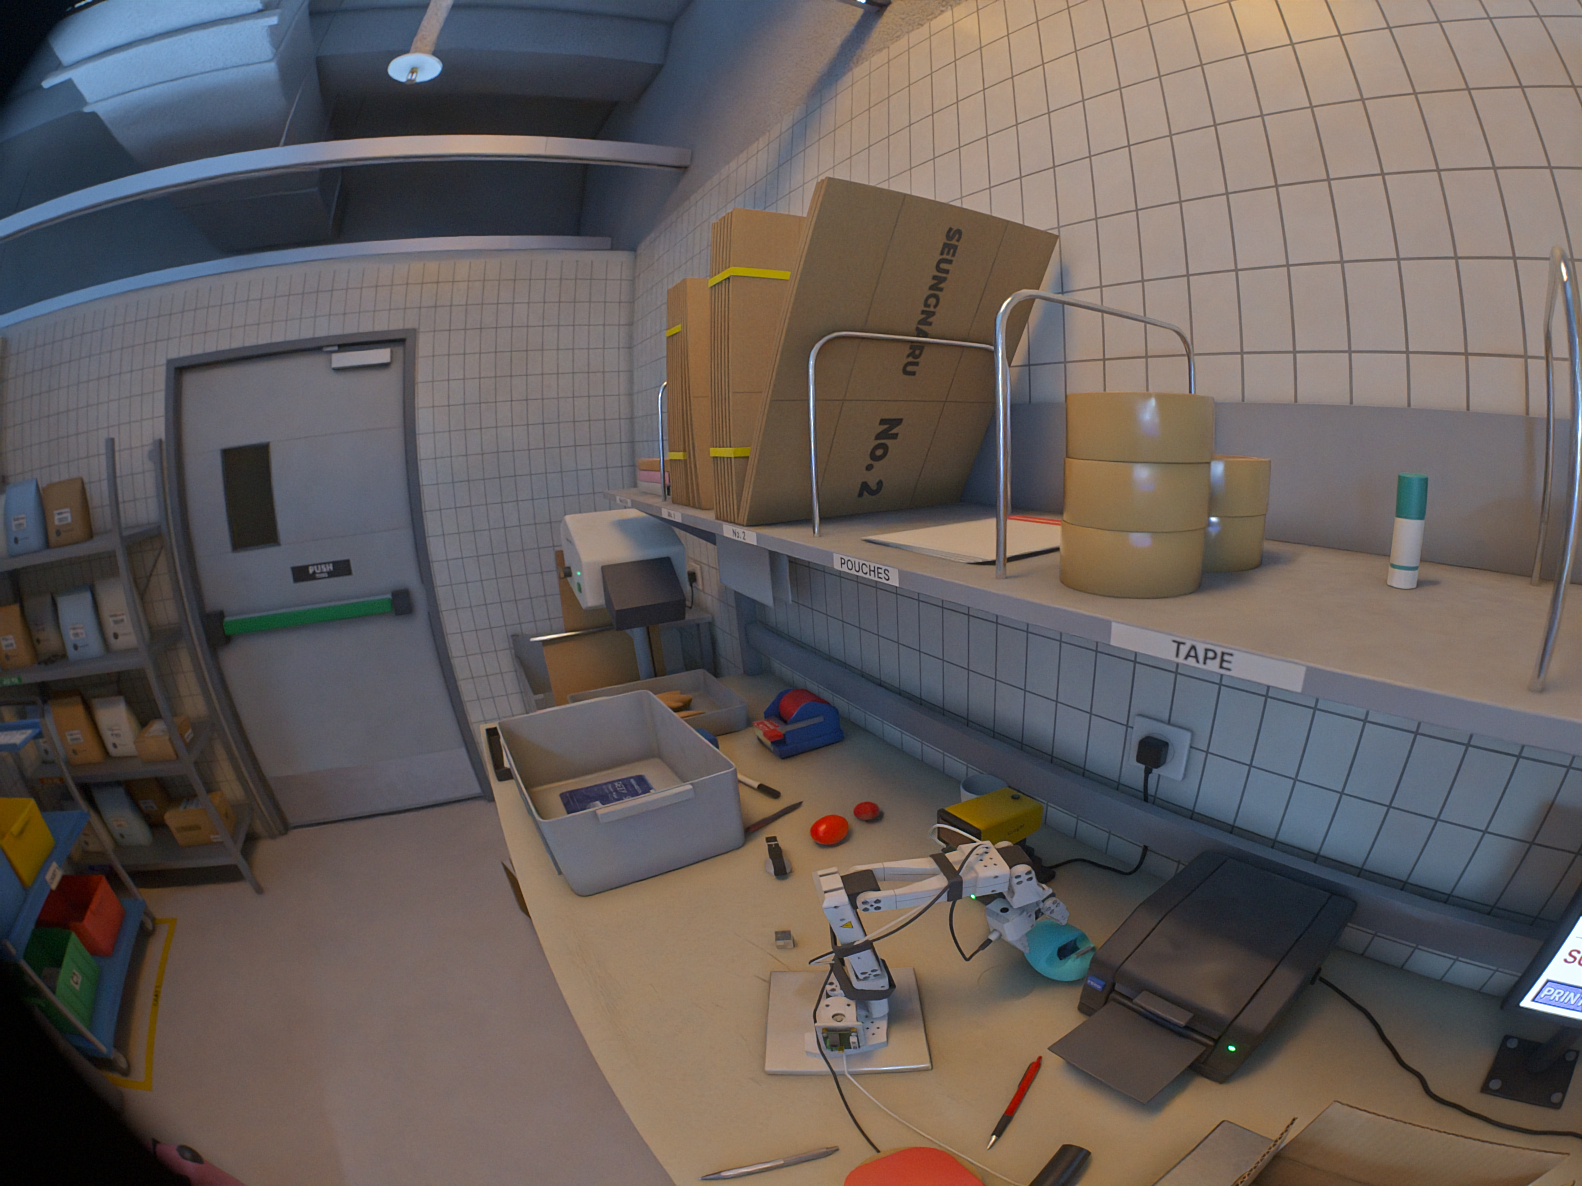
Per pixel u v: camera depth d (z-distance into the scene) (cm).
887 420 78.3
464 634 203.8
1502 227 36.6
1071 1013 53.3
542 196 297.0
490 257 186.6
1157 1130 34.1
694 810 81.3
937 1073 45.3
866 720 131.0
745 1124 36.5
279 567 156.6
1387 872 52.2
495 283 190.5
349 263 151.4
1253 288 59.0
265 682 152.9
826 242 58.4
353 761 177.3
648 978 57.0
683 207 177.8
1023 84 74.5
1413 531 39.1
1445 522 47.0
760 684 155.8
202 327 116.6
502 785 97.6
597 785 101.4
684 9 180.2
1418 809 50.1
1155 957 48.3
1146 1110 37.2
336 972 94.5
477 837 185.5
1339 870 57.0
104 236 106.3
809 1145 34.6
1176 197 62.9
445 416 189.4
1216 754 70.4
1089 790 80.1
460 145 125.3
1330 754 58.8
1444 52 32.7
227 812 120.0
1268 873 56.1
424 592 196.6
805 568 140.6
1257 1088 36.8
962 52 81.3
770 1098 40.6
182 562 124.2
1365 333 50.9
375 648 184.5
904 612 115.0
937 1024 52.9
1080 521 43.0
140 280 106.1
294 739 160.3
